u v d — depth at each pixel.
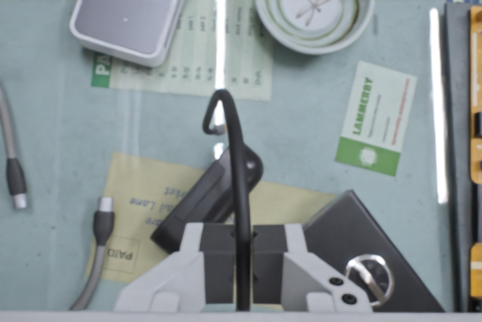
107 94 0.344
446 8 0.359
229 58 0.355
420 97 0.366
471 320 0.079
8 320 0.077
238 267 0.124
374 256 0.314
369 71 0.364
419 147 0.362
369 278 0.311
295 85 0.358
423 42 0.371
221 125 0.316
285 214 0.348
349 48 0.365
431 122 0.365
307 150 0.354
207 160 0.346
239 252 0.121
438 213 0.359
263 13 0.325
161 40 0.317
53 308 0.326
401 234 0.354
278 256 0.113
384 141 0.360
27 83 0.340
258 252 0.112
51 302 0.327
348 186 0.354
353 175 0.355
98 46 0.320
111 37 0.314
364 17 0.333
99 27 0.314
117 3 0.317
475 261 0.338
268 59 0.357
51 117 0.339
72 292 0.329
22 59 0.341
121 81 0.346
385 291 0.314
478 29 0.355
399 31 0.370
